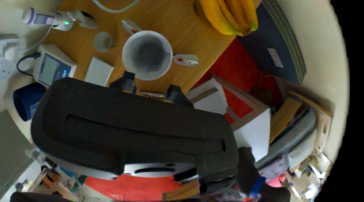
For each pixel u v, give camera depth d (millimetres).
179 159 65
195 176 77
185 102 147
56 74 294
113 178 76
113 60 308
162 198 1225
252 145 424
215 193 826
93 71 308
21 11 160
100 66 302
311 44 252
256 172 283
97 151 57
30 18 146
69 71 303
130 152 72
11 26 156
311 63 323
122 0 259
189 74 298
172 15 261
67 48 311
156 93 307
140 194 1948
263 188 195
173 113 112
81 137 68
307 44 292
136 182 1780
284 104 740
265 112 369
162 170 70
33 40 277
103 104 92
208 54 278
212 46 271
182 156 67
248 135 409
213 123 120
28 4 167
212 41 267
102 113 86
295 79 478
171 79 307
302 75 416
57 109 71
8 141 206
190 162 68
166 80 309
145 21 272
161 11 260
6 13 114
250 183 255
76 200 2417
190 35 270
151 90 321
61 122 67
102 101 94
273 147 651
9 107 286
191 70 295
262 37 602
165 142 89
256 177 260
